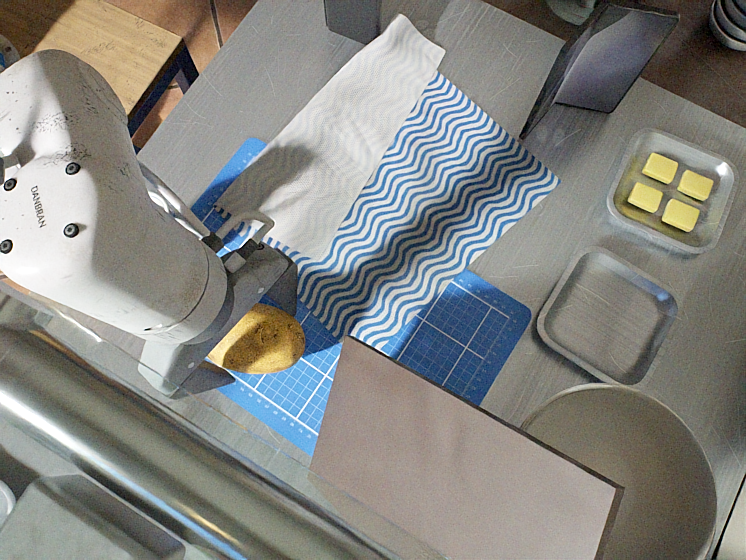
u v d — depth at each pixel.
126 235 0.290
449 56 0.679
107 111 0.330
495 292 0.599
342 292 0.597
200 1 1.729
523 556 0.349
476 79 0.671
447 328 0.589
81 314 0.592
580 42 0.529
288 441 0.560
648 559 0.406
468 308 0.595
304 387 0.572
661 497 0.422
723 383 0.578
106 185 0.285
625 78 0.599
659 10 0.512
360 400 0.500
